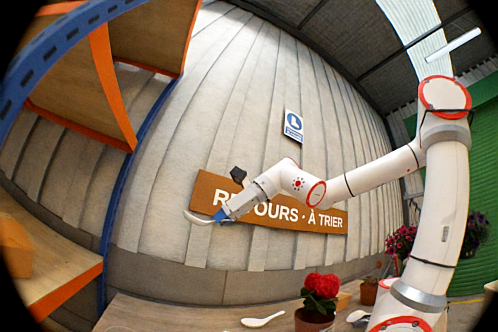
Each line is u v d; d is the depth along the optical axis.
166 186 0.506
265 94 0.916
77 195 0.297
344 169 1.122
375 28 1.267
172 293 0.374
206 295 0.427
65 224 0.240
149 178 0.463
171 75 0.601
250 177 0.692
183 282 0.409
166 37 0.426
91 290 0.217
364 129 1.759
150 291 0.339
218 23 0.967
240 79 0.820
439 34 0.691
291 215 0.700
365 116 2.024
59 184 0.266
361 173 0.365
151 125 0.530
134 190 0.424
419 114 0.195
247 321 0.344
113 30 0.321
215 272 0.475
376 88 2.323
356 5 1.059
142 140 0.472
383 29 1.219
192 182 0.560
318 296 0.309
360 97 2.226
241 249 0.573
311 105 1.161
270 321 0.363
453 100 0.109
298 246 0.683
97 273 0.222
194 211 0.504
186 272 0.428
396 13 0.881
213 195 0.554
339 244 0.869
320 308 0.271
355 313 0.328
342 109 1.520
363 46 1.634
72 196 0.284
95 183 0.362
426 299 0.074
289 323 0.350
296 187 0.391
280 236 0.677
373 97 2.549
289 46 1.434
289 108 0.991
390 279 0.238
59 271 0.096
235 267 0.536
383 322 0.097
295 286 0.606
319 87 1.336
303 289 0.342
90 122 0.323
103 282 0.245
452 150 0.116
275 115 0.864
